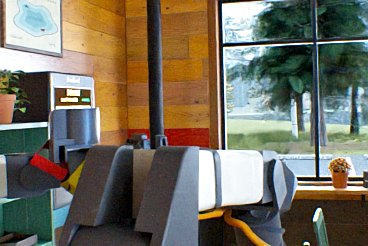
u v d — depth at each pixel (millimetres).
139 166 429
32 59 3527
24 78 3207
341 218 4635
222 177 493
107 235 380
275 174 583
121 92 5041
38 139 3060
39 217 3073
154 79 4551
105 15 4703
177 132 5039
